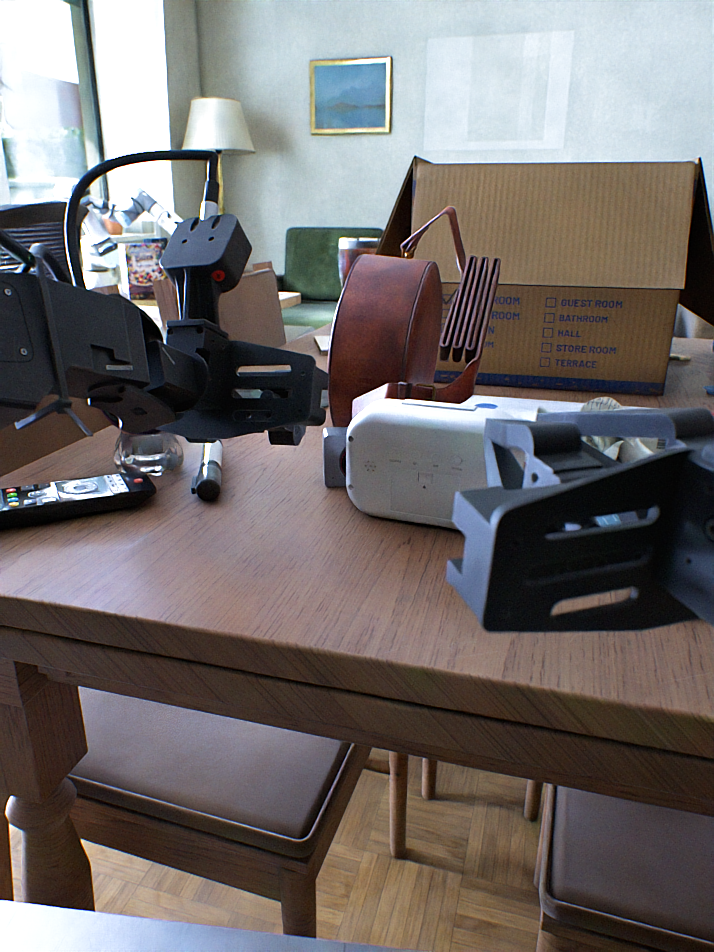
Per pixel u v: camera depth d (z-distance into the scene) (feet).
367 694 1.328
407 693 1.286
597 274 2.791
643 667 1.263
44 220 4.386
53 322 1.071
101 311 1.169
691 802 1.451
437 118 13.451
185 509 1.918
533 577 0.749
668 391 3.199
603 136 12.793
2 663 1.744
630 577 0.727
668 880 1.953
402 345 2.078
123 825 2.334
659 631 1.372
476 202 2.944
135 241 12.822
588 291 3.031
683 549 0.694
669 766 1.187
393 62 13.336
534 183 2.902
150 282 8.760
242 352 1.532
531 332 3.146
